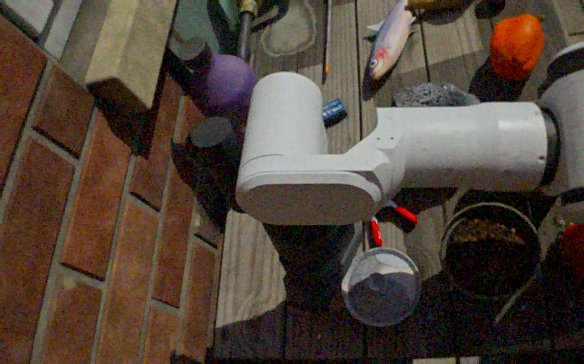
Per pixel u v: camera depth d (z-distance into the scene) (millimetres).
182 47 580
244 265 686
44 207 441
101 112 533
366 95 734
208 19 763
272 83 404
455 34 720
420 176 364
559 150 341
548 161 345
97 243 501
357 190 343
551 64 352
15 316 393
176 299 624
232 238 714
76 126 493
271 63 843
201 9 745
